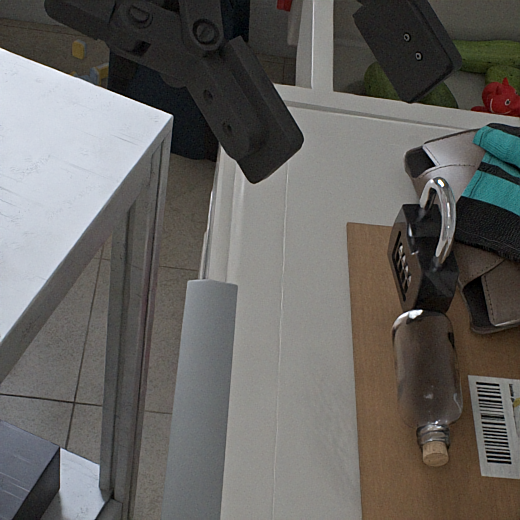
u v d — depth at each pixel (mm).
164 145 1107
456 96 1577
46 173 1022
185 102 2114
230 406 714
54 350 1874
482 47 1586
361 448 700
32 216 986
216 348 741
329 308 776
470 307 772
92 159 1042
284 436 704
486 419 727
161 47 364
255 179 385
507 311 763
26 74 1106
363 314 771
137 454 1513
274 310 770
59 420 1787
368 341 756
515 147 819
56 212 993
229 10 1948
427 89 416
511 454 712
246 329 756
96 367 1863
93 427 1787
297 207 836
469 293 782
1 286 931
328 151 881
